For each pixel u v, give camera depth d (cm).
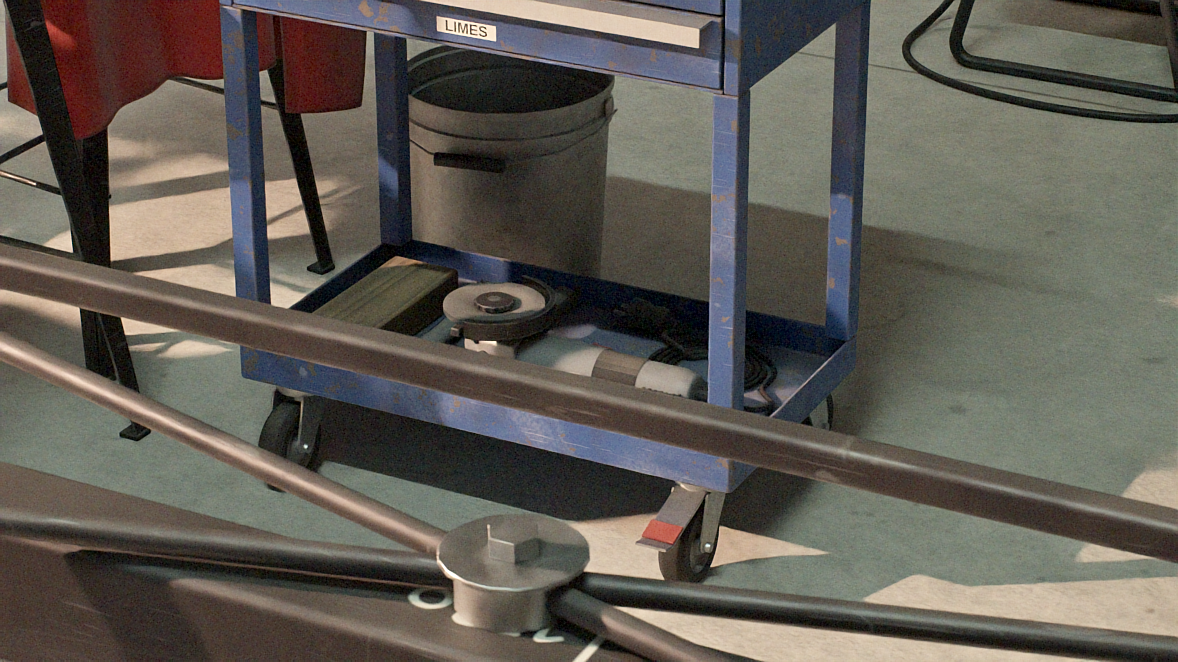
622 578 132.2
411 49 482.6
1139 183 431.9
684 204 425.1
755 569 332.1
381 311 350.5
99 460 355.4
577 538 133.9
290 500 346.5
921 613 129.5
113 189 430.3
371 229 417.2
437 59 395.9
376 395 337.9
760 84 468.1
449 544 133.4
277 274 403.5
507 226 381.7
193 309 158.3
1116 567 332.3
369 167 437.6
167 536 136.1
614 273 403.7
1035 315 391.6
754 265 406.0
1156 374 375.9
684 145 445.2
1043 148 444.1
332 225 418.5
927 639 129.5
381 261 370.2
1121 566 332.5
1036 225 418.2
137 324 389.4
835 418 365.1
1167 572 331.3
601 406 148.4
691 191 429.3
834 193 337.5
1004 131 450.2
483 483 350.2
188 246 412.0
